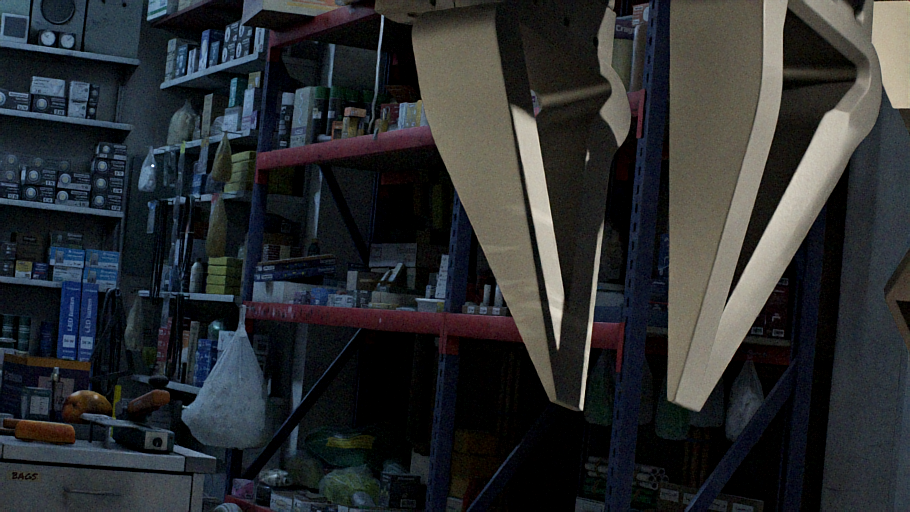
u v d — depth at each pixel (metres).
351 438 8.092
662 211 6.835
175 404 10.369
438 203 7.768
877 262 5.547
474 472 7.150
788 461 5.440
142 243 10.409
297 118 7.975
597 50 0.410
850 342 5.628
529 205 0.377
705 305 0.357
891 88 0.533
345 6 7.523
